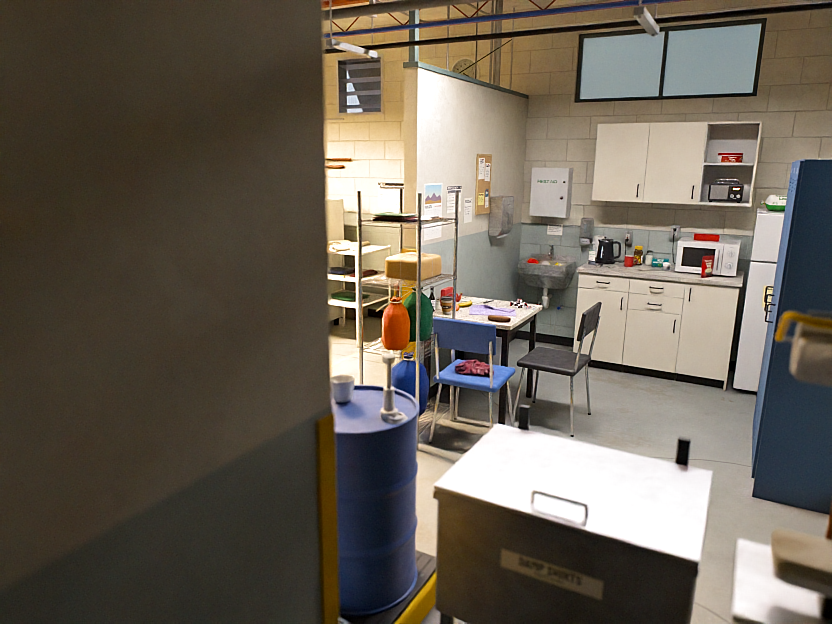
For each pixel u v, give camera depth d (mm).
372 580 2239
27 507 848
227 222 1108
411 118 4070
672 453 3890
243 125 1113
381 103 6607
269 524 1319
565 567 1731
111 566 980
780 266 3403
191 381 1079
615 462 2046
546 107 5783
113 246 915
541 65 5728
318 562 1505
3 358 796
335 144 7009
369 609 2264
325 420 1446
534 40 5713
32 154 797
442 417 4399
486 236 5367
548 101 5763
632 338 5238
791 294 3100
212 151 1058
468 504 1840
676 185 5086
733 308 4813
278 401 1295
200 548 1148
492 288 5651
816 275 3032
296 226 1277
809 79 4771
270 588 1350
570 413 4107
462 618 1947
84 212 868
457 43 6075
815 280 3038
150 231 968
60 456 881
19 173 786
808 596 1437
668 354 5121
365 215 7008
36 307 825
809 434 3189
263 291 1213
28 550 857
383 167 6766
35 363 833
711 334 4929
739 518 3180
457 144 4631
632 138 5177
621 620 1680
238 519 1231
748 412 4551
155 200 969
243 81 1100
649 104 5353
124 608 1012
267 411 1268
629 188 5269
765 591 1452
